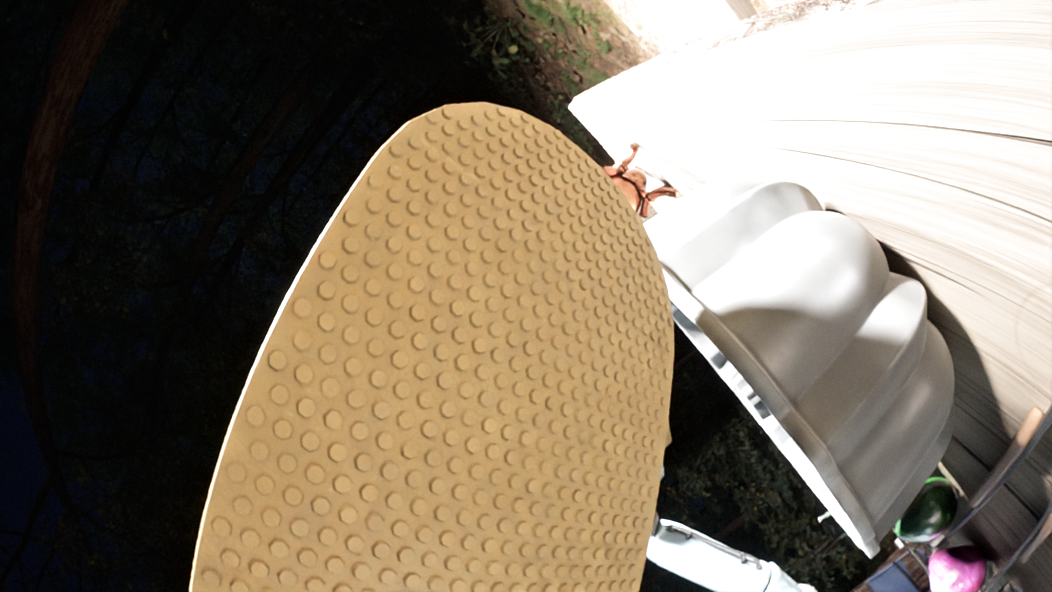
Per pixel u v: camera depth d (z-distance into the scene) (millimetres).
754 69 134
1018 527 69
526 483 65
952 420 107
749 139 185
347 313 52
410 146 67
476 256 72
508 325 72
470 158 77
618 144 429
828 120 117
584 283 89
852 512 90
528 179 87
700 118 216
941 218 88
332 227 54
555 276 85
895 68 69
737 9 839
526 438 67
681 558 455
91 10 868
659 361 104
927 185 87
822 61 96
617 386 89
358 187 58
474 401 63
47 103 946
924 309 97
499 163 82
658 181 414
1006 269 64
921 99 67
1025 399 66
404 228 63
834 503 192
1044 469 51
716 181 190
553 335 79
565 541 66
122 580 2248
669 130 274
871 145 104
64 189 3866
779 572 415
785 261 125
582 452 76
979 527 122
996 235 63
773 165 183
